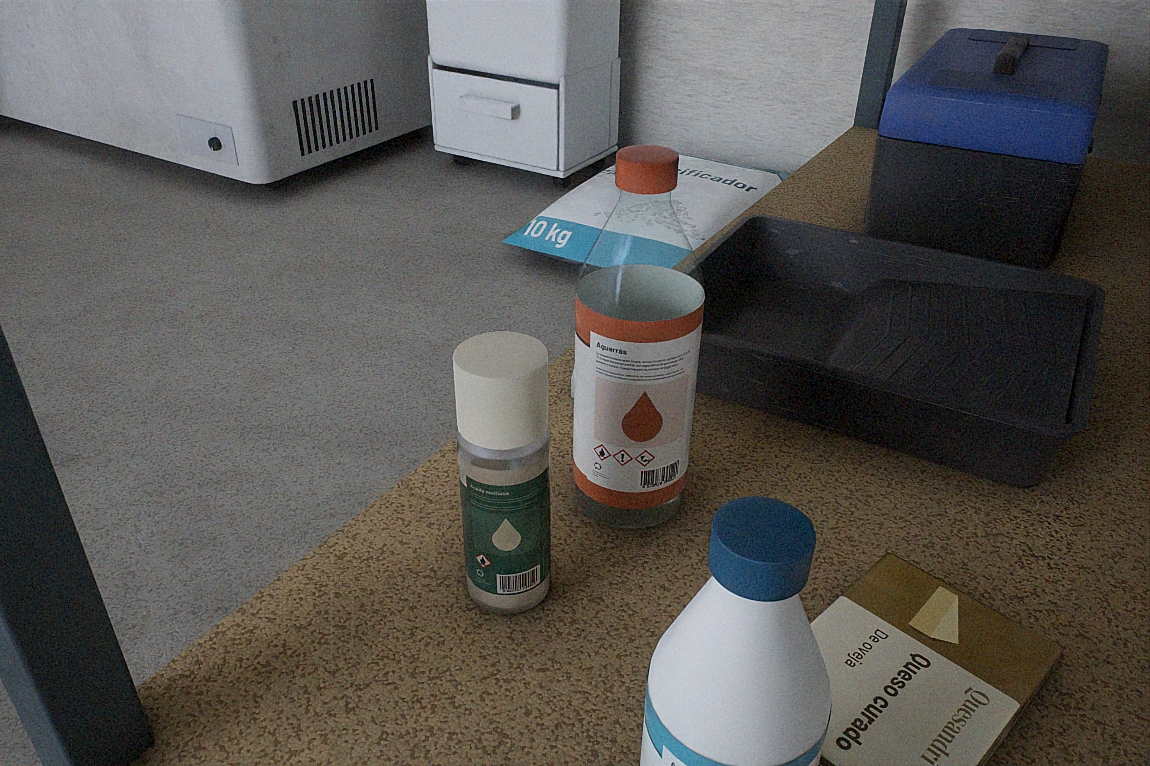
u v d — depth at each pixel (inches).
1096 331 28.45
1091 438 27.83
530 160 65.47
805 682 12.81
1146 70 52.27
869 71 55.24
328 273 54.01
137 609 30.76
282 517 34.94
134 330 47.68
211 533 34.10
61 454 38.26
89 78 67.20
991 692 18.59
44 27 67.37
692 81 67.54
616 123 69.13
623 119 72.11
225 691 19.35
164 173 69.11
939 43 44.81
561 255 53.48
